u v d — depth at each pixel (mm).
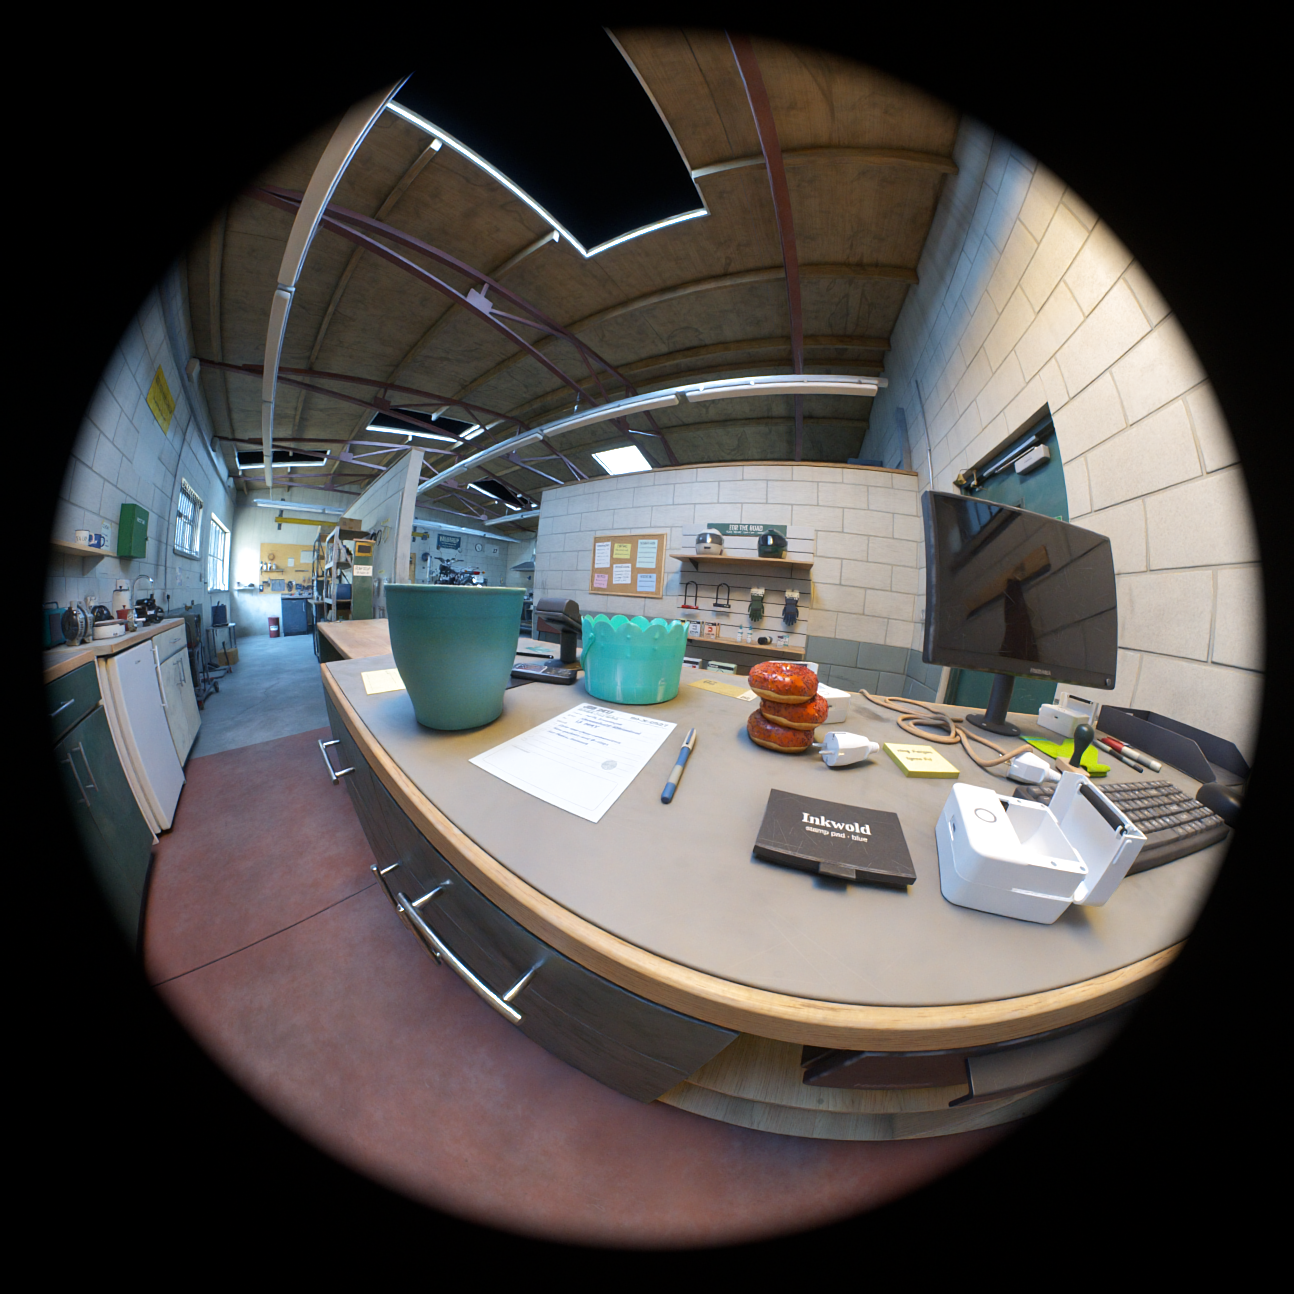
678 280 1474
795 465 2213
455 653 264
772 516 2363
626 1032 108
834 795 228
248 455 1790
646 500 2843
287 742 1113
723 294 1604
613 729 356
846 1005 58
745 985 80
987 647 294
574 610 601
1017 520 265
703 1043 80
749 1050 177
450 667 265
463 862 144
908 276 794
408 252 656
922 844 146
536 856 152
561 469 5742
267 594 3514
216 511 1540
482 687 300
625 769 269
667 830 191
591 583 3184
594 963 102
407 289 980
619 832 186
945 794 199
